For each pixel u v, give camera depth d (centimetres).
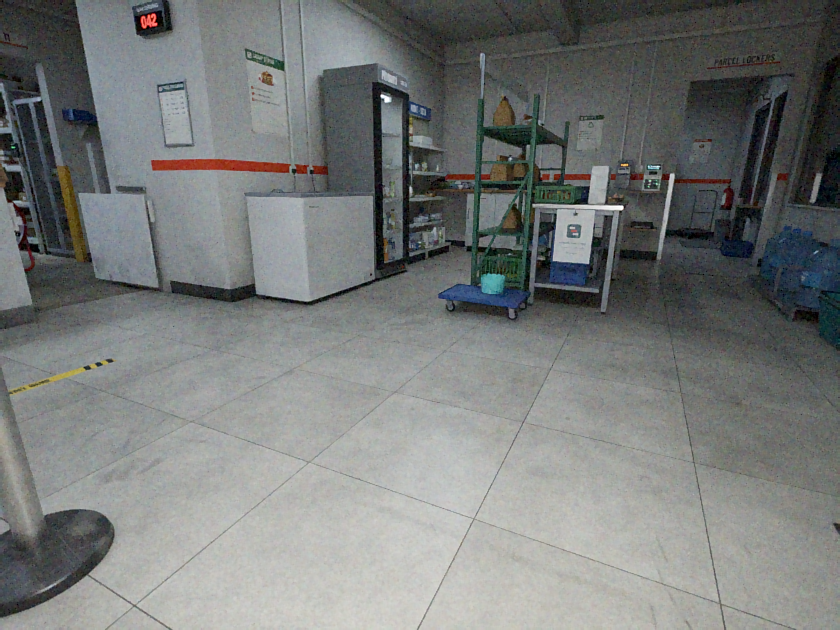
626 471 147.5
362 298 370.2
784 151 499.8
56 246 575.0
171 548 114.6
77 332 279.3
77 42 488.5
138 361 234.7
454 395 199.9
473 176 663.6
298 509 128.8
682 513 128.7
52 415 179.5
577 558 112.7
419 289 404.5
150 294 376.8
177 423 174.4
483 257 357.9
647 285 430.2
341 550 114.5
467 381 214.4
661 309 345.3
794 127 490.9
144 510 127.8
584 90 571.3
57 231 547.8
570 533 120.8
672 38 515.5
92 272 467.2
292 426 173.0
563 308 345.5
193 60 307.7
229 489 136.9
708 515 128.0
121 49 336.0
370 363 235.0
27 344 257.8
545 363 237.3
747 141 739.1
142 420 176.3
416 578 106.5
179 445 159.7
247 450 157.1
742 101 795.3
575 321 312.3
